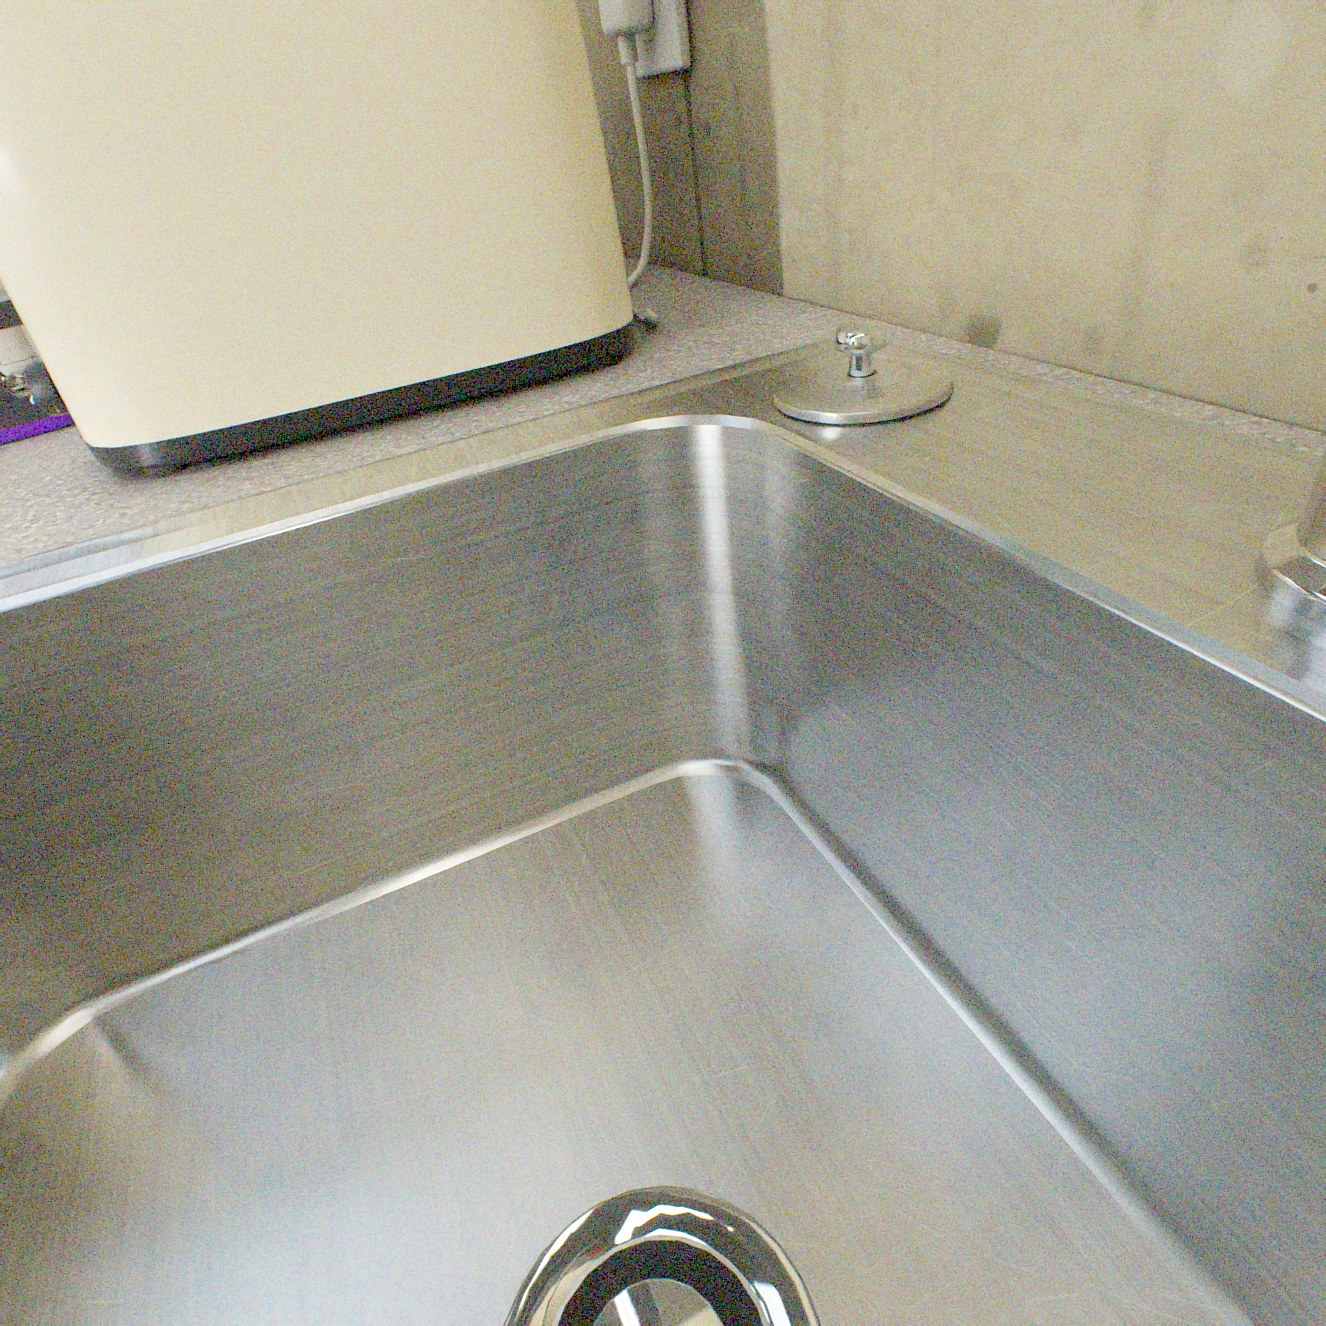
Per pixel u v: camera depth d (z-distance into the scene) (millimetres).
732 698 396
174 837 334
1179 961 203
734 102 478
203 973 355
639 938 340
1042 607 211
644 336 461
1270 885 174
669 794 406
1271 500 216
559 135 357
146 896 340
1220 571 193
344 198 335
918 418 298
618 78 600
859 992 307
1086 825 219
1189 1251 227
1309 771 160
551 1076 297
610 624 372
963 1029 290
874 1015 299
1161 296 285
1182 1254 228
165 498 347
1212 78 248
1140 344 298
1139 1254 231
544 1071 298
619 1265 246
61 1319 254
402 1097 298
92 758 309
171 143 308
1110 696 199
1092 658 201
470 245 360
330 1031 324
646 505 353
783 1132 270
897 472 262
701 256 578
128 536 306
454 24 322
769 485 324
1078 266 310
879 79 369
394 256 351
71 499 363
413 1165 278
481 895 370
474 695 360
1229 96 245
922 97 351
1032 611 215
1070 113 293
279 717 330
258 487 342
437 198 347
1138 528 214
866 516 271
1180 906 198
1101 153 287
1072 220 306
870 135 387
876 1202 250
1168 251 278
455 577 334
